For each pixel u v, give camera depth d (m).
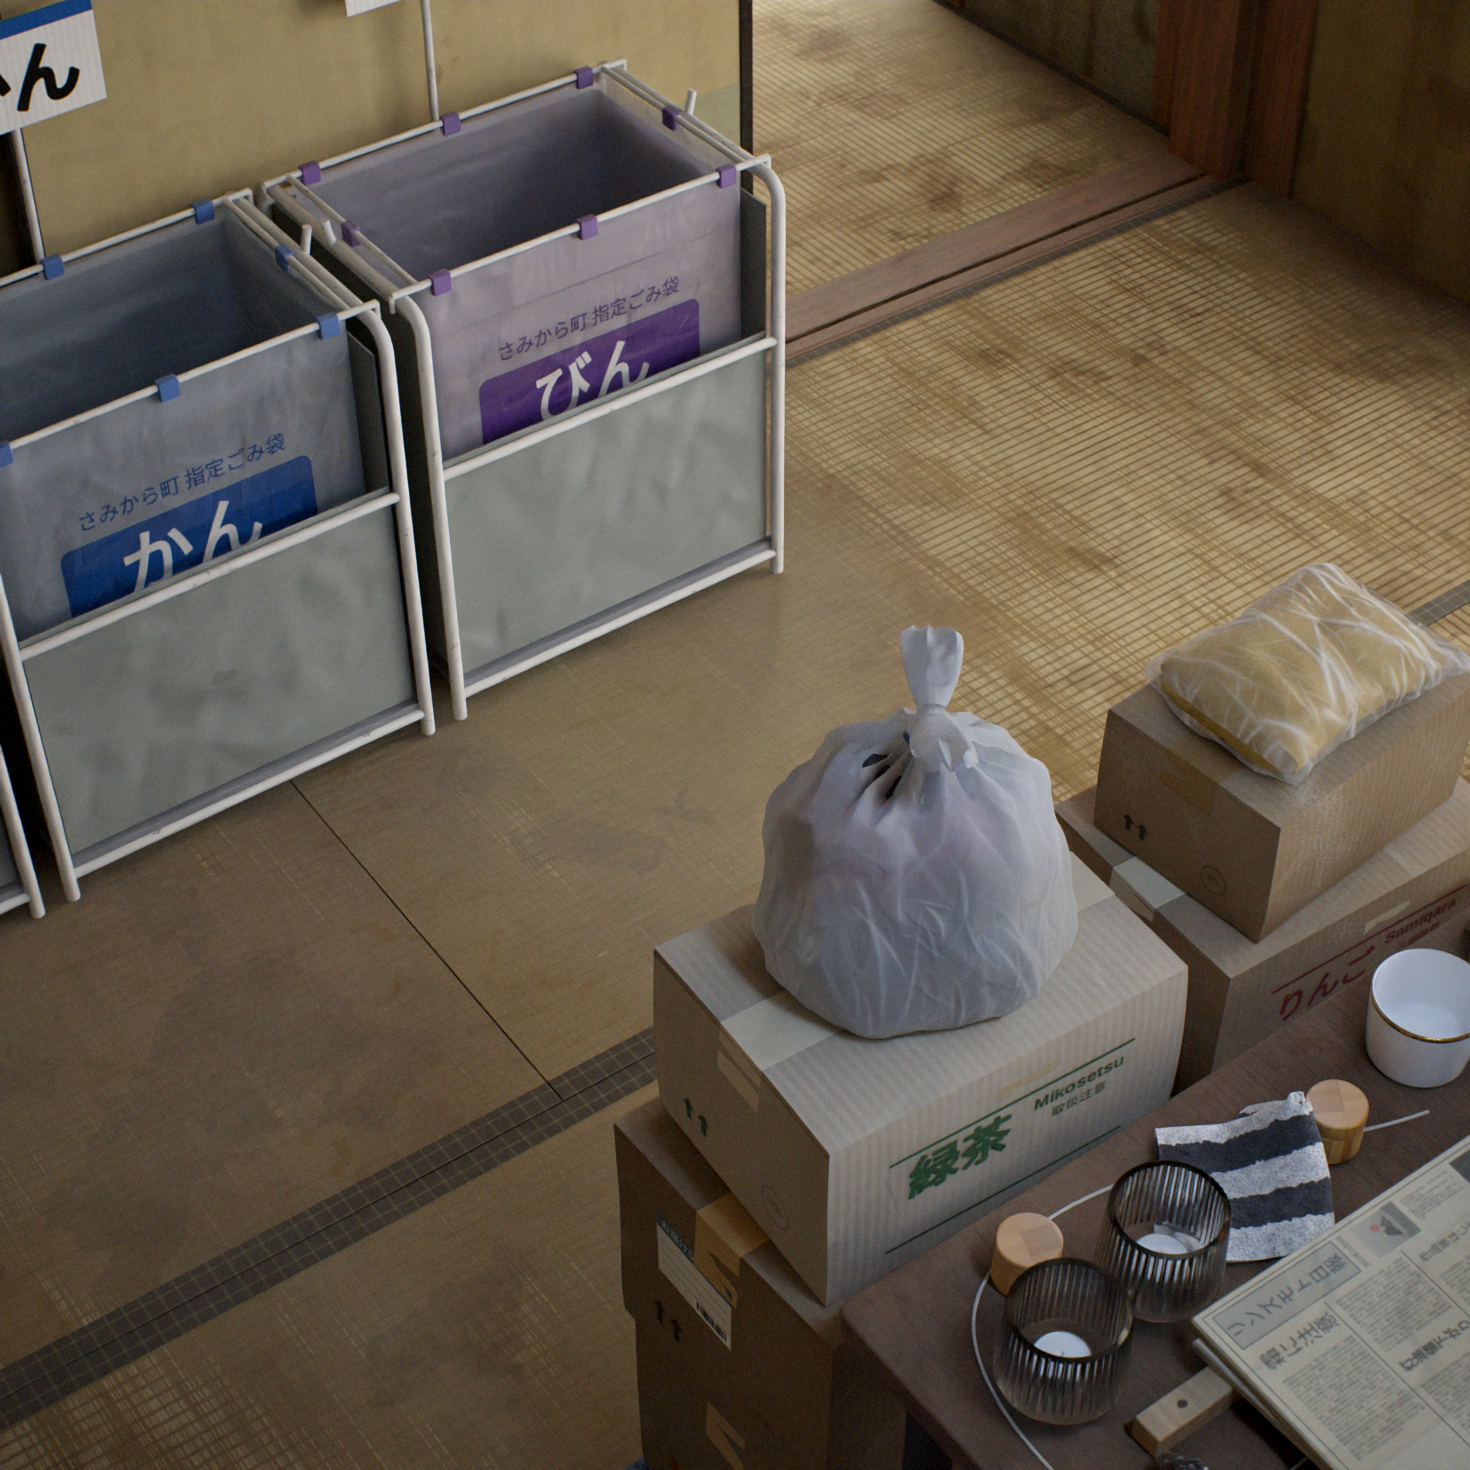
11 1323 2.288
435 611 2.839
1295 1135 1.670
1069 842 1.933
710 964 1.729
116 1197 2.396
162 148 2.677
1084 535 3.122
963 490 3.192
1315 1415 1.515
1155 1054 1.759
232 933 2.650
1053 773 2.811
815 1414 1.763
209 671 2.630
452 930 2.650
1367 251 3.607
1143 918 1.874
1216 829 1.802
